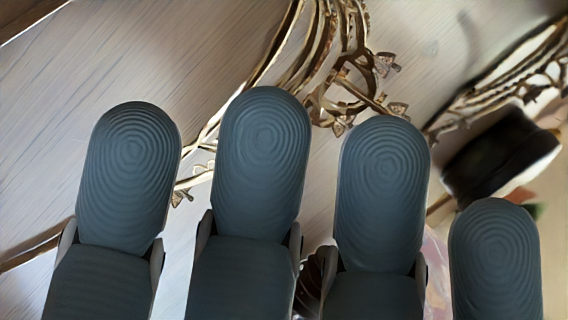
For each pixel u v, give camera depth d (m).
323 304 0.152
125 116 0.150
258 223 0.155
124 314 0.148
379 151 0.145
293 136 0.153
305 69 0.299
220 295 0.153
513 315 0.133
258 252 0.155
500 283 0.132
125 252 0.151
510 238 0.131
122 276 0.149
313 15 0.279
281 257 0.156
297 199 0.158
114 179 0.149
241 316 0.152
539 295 0.135
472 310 0.134
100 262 0.149
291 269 0.158
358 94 0.296
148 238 0.153
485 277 0.132
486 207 0.134
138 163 0.149
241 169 0.154
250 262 0.154
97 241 0.151
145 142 0.149
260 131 0.152
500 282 0.132
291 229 0.161
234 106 0.155
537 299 0.134
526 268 0.132
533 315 0.134
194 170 0.327
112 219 0.150
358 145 0.147
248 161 0.153
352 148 0.148
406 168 0.146
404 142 0.146
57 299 0.149
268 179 0.154
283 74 0.304
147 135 0.149
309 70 0.298
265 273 0.154
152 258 0.155
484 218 0.133
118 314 0.148
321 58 0.294
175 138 0.152
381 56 0.281
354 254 0.149
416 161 0.146
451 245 0.136
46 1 0.196
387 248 0.148
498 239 0.131
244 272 0.154
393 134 0.146
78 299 0.147
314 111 0.307
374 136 0.147
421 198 0.149
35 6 0.196
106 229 0.150
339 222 0.151
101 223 0.150
